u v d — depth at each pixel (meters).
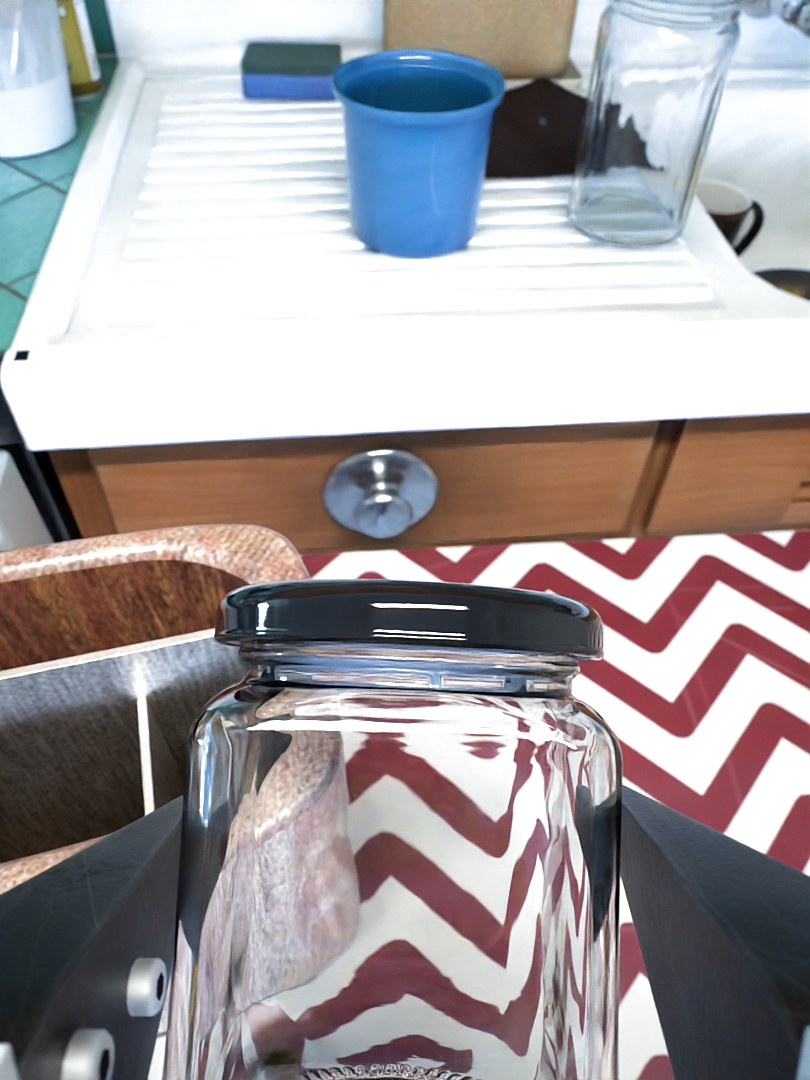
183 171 0.692
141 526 0.630
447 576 0.445
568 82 0.808
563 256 0.612
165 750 0.243
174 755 0.255
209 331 0.541
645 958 0.107
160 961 0.094
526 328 0.533
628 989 0.313
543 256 0.611
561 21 0.774
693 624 0.427
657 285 0.601
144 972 0.091
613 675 0.406
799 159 0.913
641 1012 0.308
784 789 0.368
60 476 0.597
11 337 0.534
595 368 0.529
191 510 0.622
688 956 0.090
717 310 0.569
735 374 0.544
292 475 0.604
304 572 0.242
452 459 0.607
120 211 0.650
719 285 0.606
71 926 0.083
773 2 0.805
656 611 0.432
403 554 0.455
